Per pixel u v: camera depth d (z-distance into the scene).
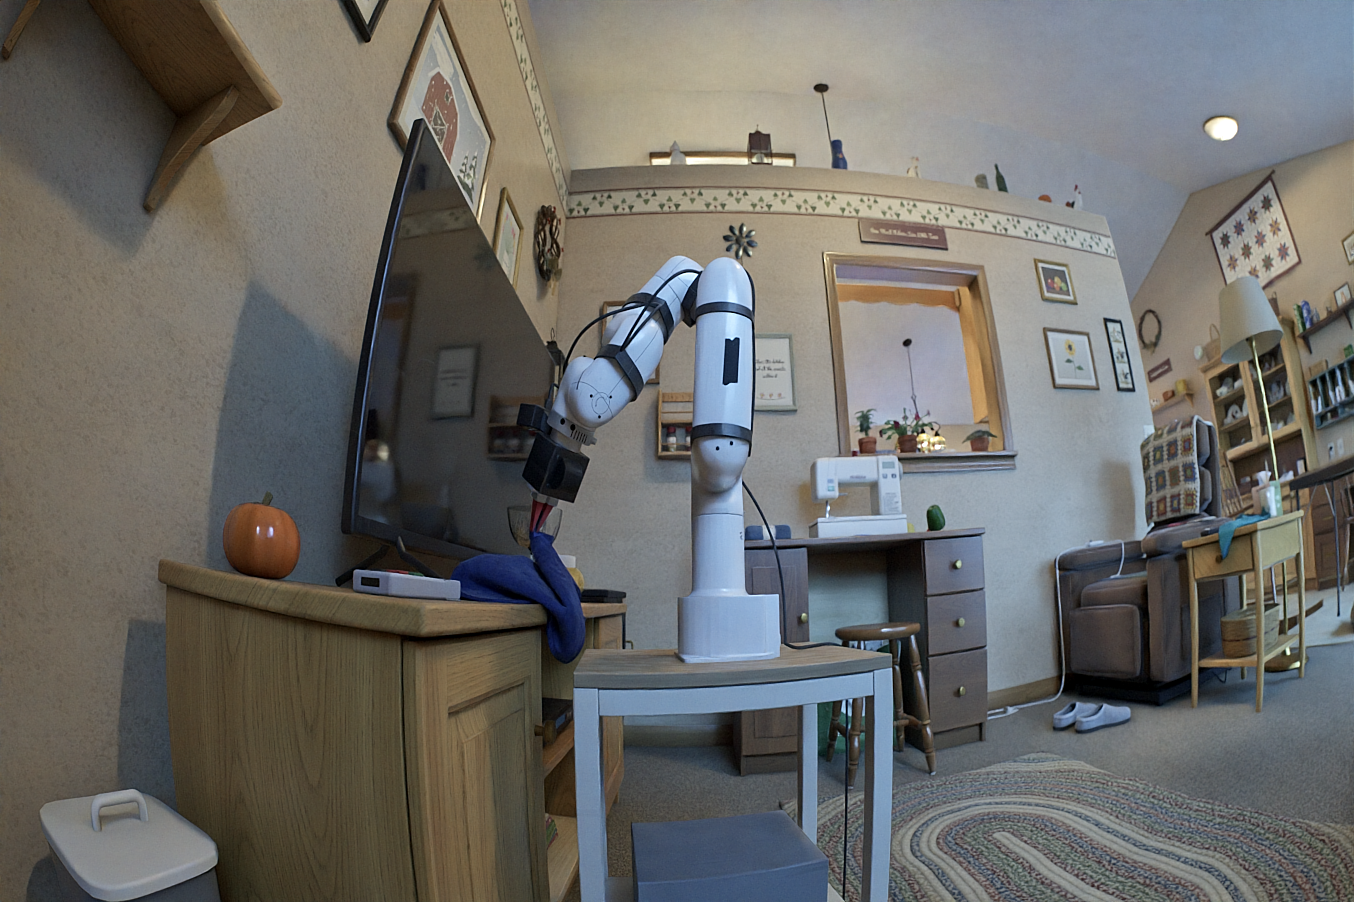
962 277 2.754
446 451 0.868
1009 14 2.332
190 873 0.227
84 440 0.293
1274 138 2.133
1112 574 2.192
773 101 3.737
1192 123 2.616
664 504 2.444
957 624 1.857
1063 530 2.427
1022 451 2.517
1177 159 3.239
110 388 0.335
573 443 0.804
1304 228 2.217
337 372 0.868
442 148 1.240
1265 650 1.081
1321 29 0.889
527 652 0.693
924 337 5.694
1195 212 3.725
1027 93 3.117
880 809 0.590
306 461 0.771
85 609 0.275
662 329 0.828
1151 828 0.738
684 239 2.737
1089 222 2.868
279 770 0.359
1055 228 2.836
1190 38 1.793
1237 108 2.120
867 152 4.040
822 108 3.765
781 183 2.826
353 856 0.347
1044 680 2.254
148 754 0.335
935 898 0.811
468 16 1.299
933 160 4.043
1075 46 2.401
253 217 0.591
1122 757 1.198
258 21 0.498
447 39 1.171
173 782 0.367
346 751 0.369
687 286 0.830
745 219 2.769
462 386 0.938
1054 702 2.085
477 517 1.004
